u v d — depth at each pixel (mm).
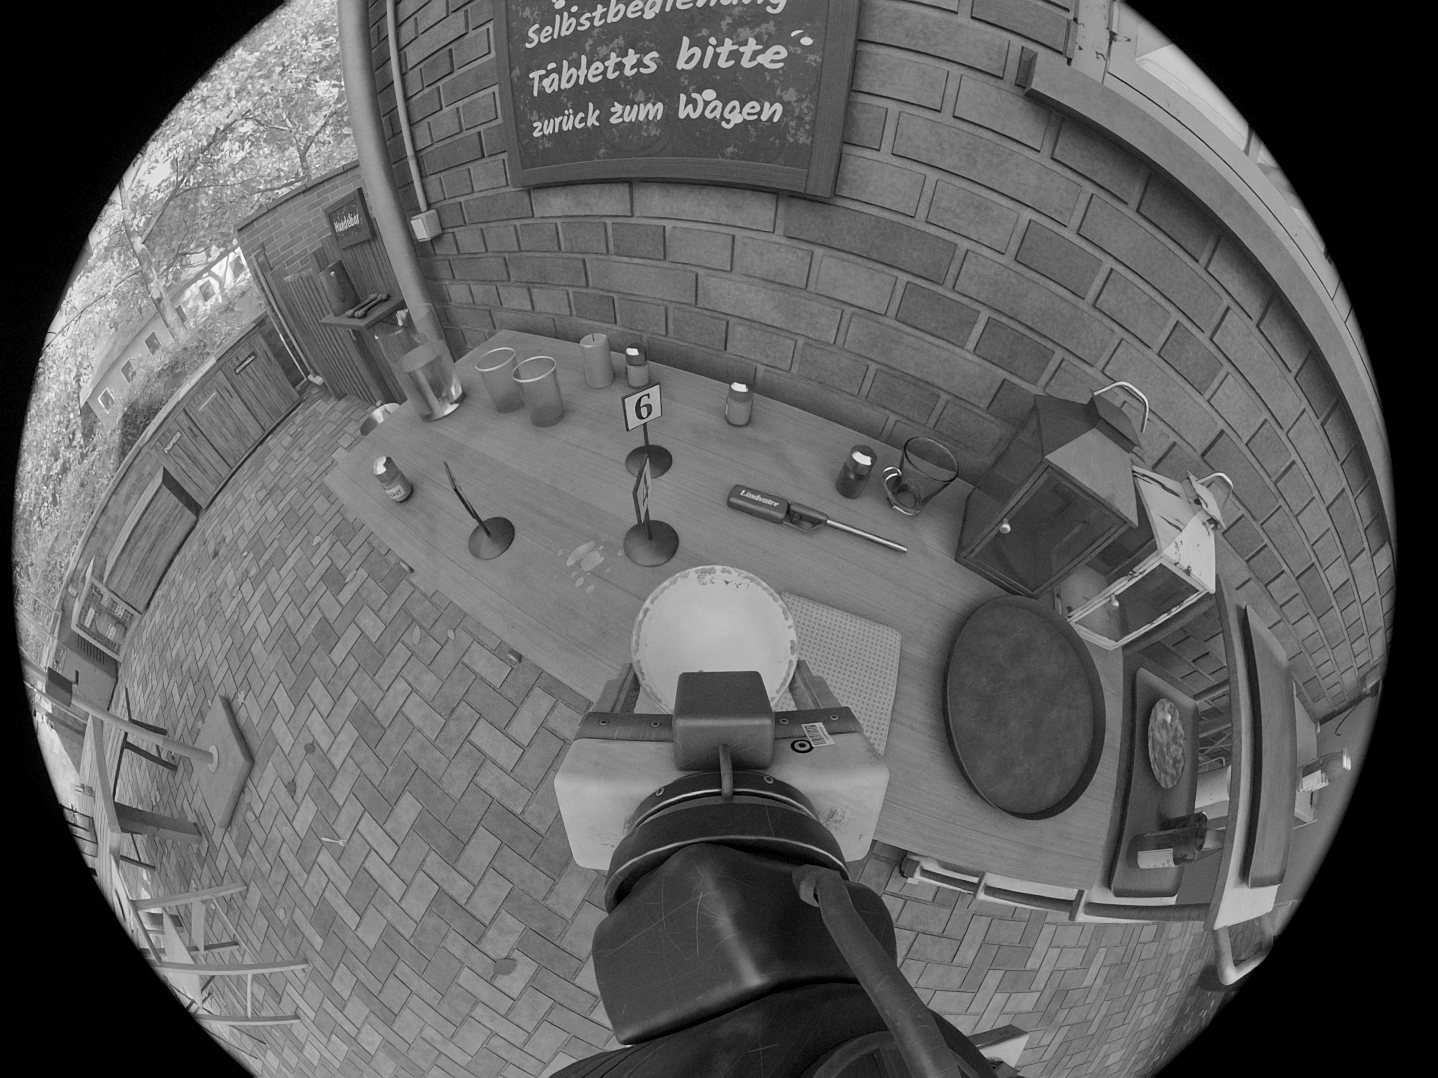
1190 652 480
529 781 1073
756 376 689
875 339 517
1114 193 163
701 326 647
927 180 303
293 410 2235
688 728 113
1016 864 278
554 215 553
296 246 1560
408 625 1326
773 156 348
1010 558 485
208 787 663
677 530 508
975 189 279
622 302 673
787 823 82
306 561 1451
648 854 77
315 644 1231
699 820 83
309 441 1970
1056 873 259
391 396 1665
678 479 555
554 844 973
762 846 82
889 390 572
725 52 234
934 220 339
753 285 543
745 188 418
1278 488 171
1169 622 398
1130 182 136
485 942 749
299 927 539
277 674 1125
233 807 707
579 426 614
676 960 52
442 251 713
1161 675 473
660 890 66
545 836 985
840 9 137
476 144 439
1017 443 415
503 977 683
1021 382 439
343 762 999
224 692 999
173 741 529
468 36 214
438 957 674
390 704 1150
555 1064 494
